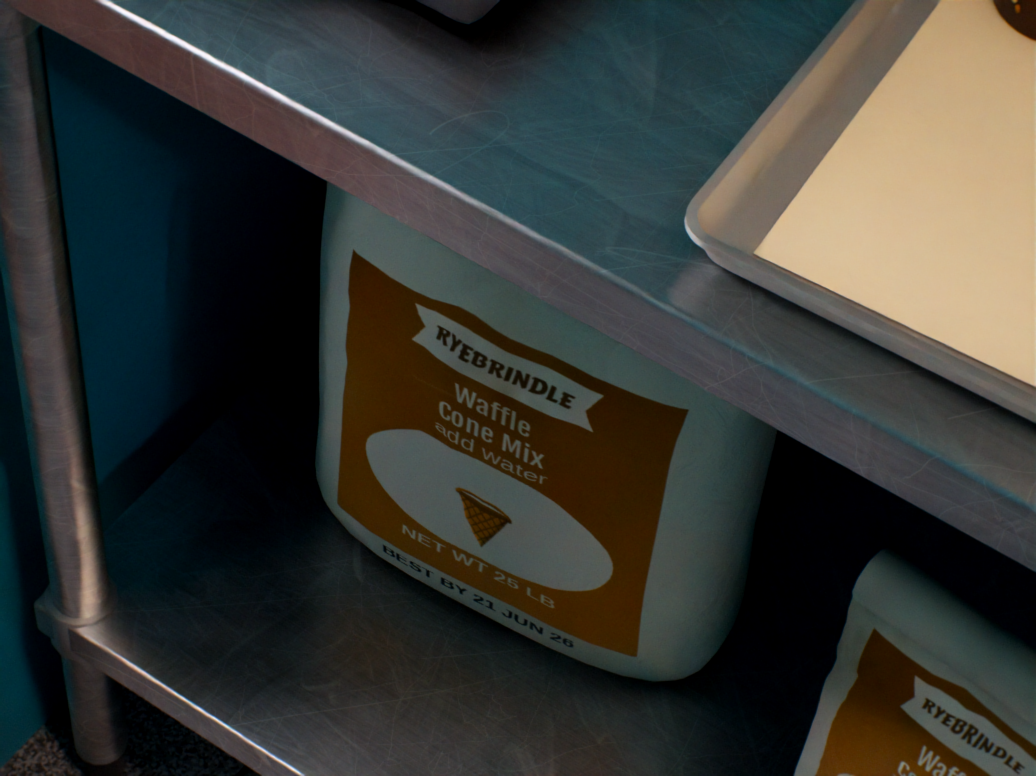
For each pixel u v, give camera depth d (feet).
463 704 5.603
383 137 3.652
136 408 5.978
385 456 5.427
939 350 3.351
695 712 5.628
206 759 6.367
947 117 3.739
